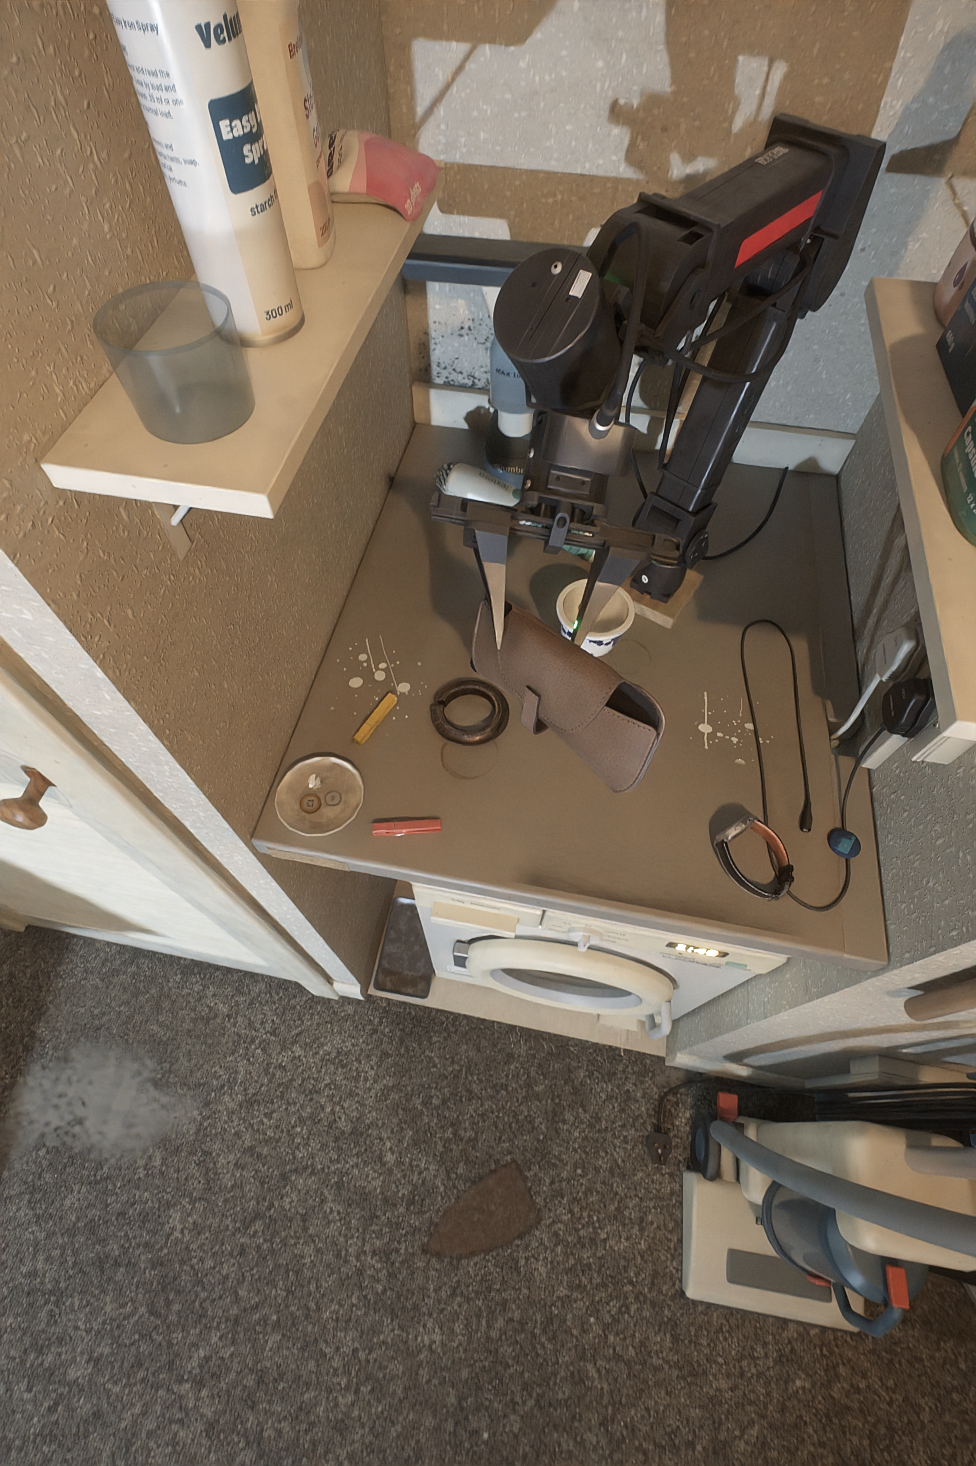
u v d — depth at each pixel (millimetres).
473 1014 1459
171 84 308
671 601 851
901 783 682
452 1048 1425
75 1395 1148
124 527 434
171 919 1141
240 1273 1232
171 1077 1395
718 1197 1221
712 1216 1209
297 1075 1398
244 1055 1417
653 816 720
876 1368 1168
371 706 791
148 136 396
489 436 927
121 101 372
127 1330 1191
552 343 365
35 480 358
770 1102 1375
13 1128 1348
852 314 833
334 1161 1321
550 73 700
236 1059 1413
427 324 946
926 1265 890
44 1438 1121
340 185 492
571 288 360
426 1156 1326
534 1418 1135
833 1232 909
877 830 713
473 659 521
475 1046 1427
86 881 1009
